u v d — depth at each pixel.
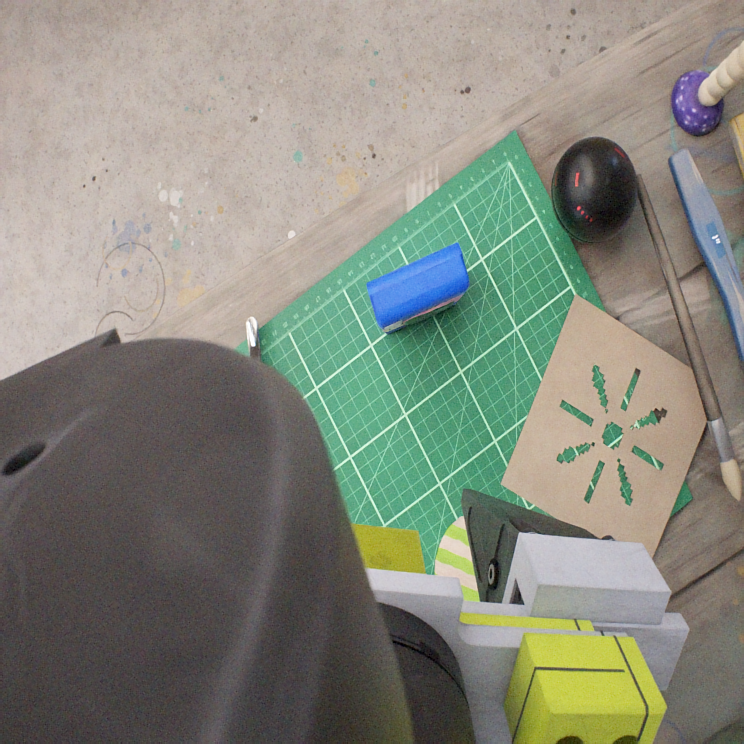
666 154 0.474
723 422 0.440
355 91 1.344
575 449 0.476
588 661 0.140
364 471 0.483
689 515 0.475
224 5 1.355
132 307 1.369
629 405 0.472
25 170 1.379
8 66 1.380
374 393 0.482
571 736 0.137
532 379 0.477
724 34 0.471
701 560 0.475
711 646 0.475
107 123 1.369
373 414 0.482
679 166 0.441
